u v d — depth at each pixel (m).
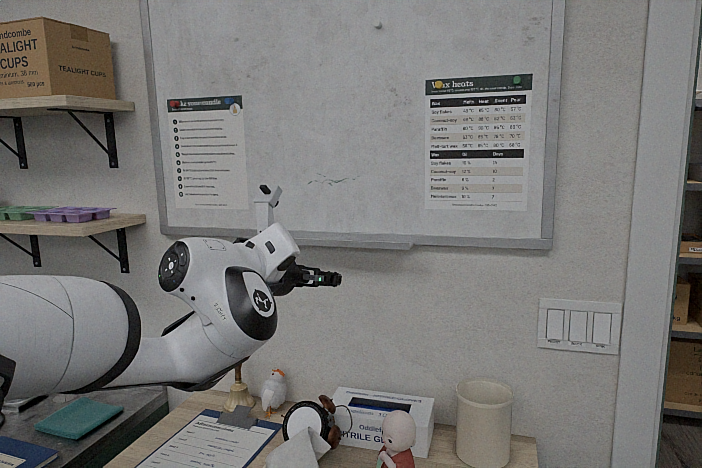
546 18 0.962
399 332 1.189
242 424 1.198
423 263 1.141
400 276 1.163
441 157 1.070
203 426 1.201
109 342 0.459
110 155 1.337
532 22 0.970
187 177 1.273
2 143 1.388
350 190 1.146
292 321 1.274
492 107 1.020
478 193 1.060
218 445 1.123
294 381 1.305
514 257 1.077
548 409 1.114
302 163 1.170
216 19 1.170
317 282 0.816
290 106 1.153
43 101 1.114
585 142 0.994
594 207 1.011
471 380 1.110
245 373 1.348
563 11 0.946
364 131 1.111
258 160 1.203
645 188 0.966
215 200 1.260
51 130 1.400
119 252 1.399
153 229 1.354
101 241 1.417
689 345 2.725
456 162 1.062
